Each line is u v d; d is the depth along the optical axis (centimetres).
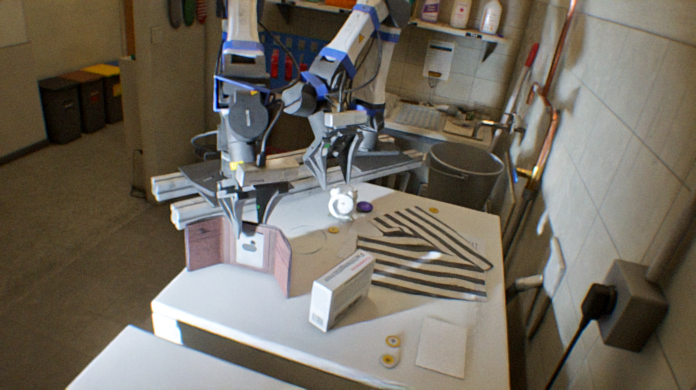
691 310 41.2
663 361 43.5
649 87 63.3
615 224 64.8
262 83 68.0
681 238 45.0
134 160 276.7
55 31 321.5
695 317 40.2
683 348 40.7
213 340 67.1
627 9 80.8
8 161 289.0
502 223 152.5
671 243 45.5
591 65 95.5
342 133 92.4
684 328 41.5
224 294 71.5
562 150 104.0
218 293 71.5
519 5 217.2
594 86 90.3
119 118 378.0
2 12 256.5
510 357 102.7
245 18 71.9
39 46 311.2
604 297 49.9
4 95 274.4
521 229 126.8
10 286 191.1
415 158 126.0
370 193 110.3
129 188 283.4
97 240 231.3
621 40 79.4
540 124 135.3
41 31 309.3
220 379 57.1
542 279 89.9
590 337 63.1
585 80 97.7
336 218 97.6
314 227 93.1
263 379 58.1
